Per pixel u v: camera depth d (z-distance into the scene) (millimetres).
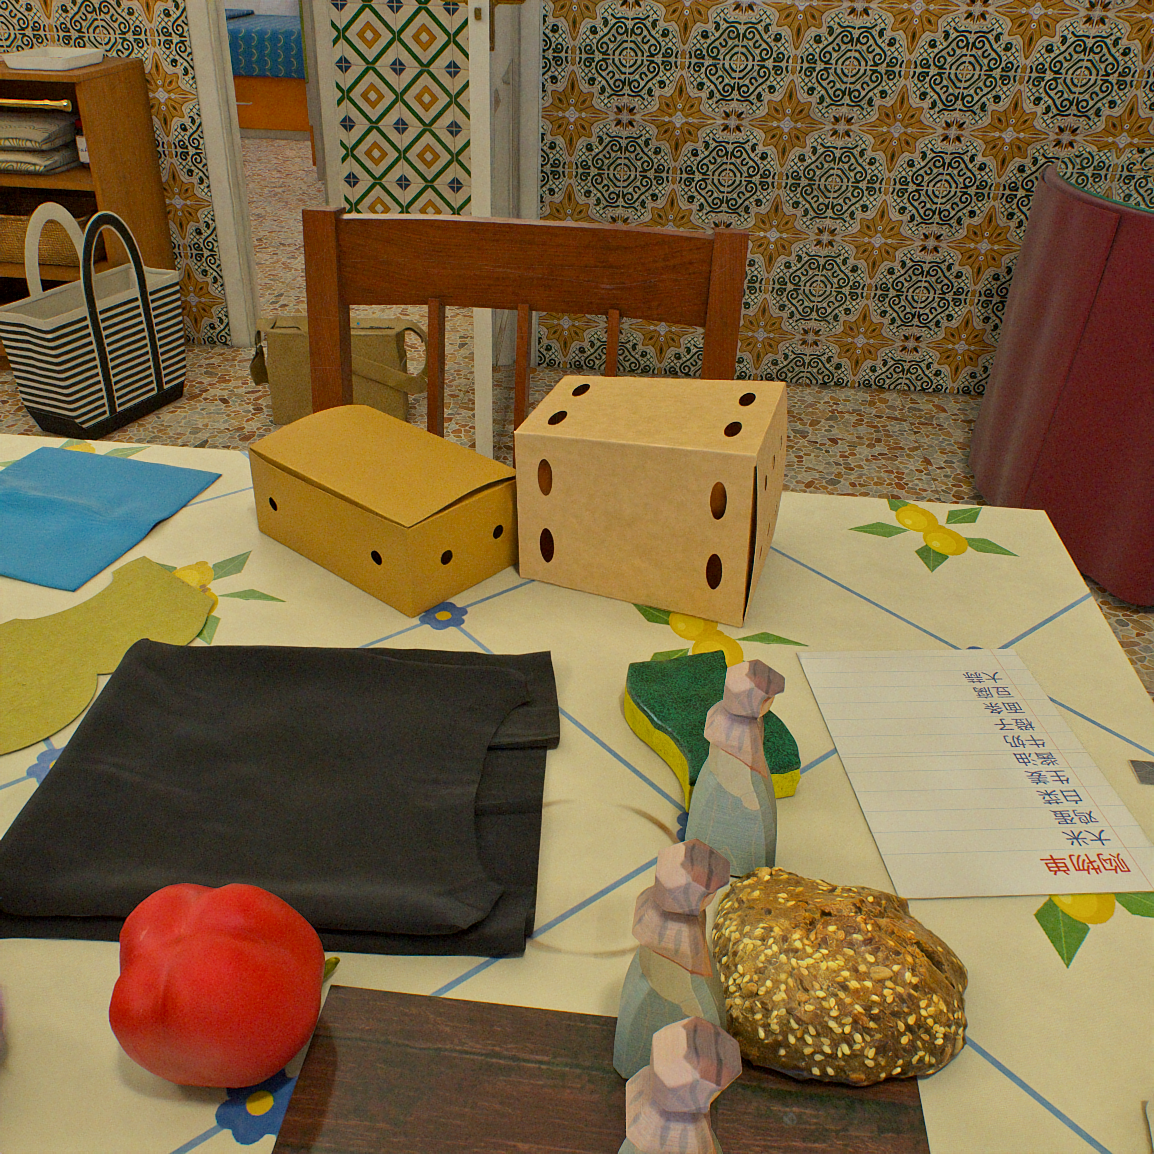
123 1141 425
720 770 516
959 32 2690
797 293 3063
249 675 664
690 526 718
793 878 512
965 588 796
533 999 485
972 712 668
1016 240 2925
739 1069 331
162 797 569
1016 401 2310
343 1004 479
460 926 490
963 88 2752
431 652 694
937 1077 458
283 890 509
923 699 678
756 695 493
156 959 415
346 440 802
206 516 858
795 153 2875
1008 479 2322
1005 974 504
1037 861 563
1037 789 610
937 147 2829
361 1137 428
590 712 661
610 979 495
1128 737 654
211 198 3115
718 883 394
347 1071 452
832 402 3079
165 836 546
